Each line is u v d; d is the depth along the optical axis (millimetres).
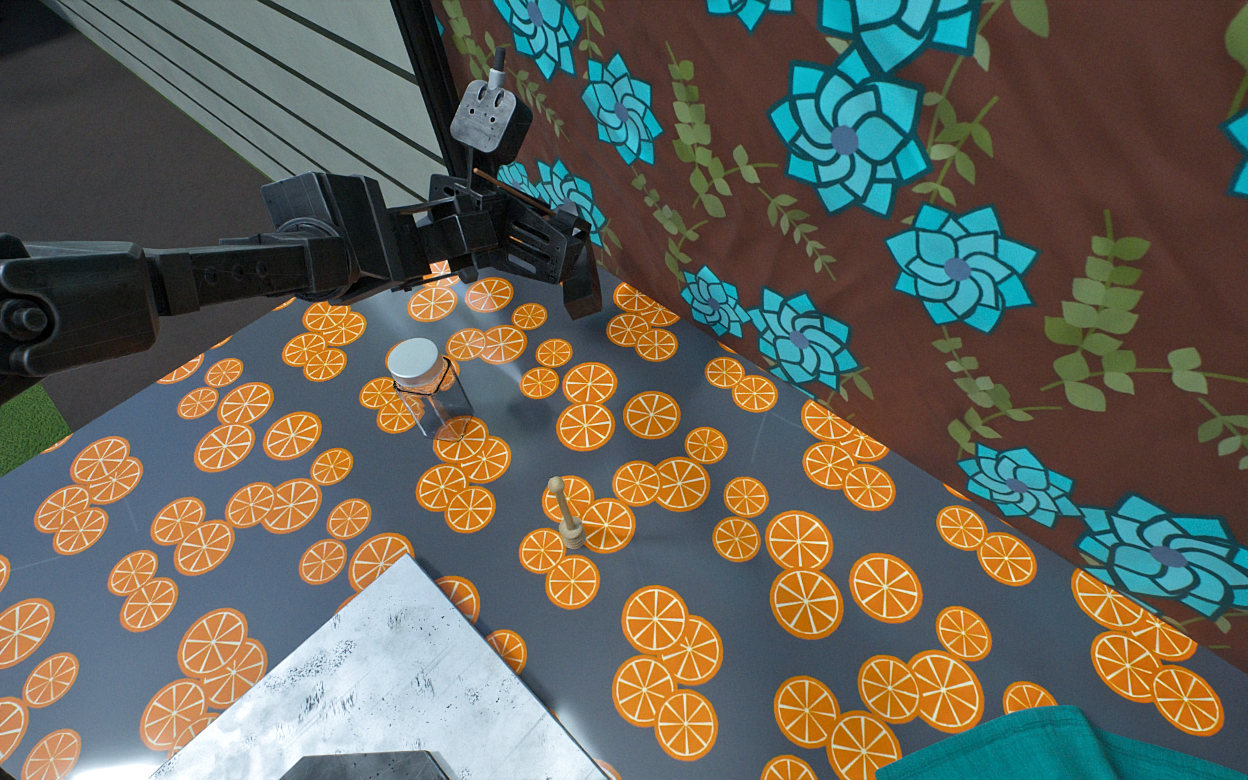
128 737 454
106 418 629
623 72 497
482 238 458
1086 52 283
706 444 576
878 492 539
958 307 417
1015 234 359
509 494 556
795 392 606
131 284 169
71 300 152
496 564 518
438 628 474
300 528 546
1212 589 418
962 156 352
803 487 546
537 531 534
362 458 586
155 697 469
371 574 518
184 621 503
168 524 555
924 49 330
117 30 2302
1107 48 277
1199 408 348
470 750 425
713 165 493
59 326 149
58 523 561
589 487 556
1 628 507
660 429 588
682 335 656
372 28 968
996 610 477
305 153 1650
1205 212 290
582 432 591
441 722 436
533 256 502
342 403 625
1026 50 299
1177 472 382
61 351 150
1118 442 397
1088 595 480
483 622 490
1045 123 312
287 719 442
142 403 638
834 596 489
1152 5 258
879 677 453
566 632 483
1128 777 405
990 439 471
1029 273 368
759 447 572
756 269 536
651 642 475
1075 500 451
